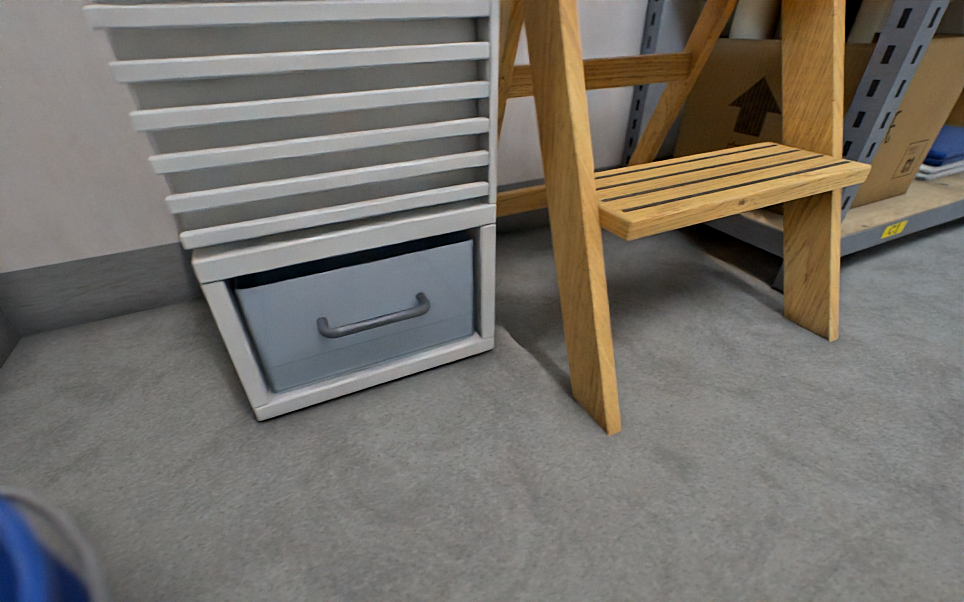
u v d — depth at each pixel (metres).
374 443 0.504
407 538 0.411
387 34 0.405
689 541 0.402
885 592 0.364
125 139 0.623
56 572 0.166
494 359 0.621
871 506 0.426
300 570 0.390
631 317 0.697
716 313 0.700
